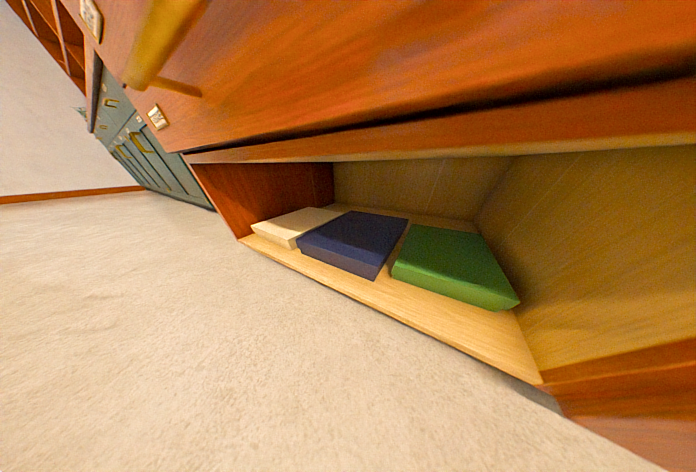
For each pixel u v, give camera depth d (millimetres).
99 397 201
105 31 162
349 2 61
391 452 158
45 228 795
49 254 547
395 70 65
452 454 156
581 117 57
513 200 311
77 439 170
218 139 165
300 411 185
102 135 1373
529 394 194
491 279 210
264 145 155
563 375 127
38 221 909
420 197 560
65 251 565
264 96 105
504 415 179
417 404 188
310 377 215
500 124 68
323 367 225
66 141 1557
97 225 819
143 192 1894
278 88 96
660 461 103
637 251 113
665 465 102
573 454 154
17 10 1203
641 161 131
